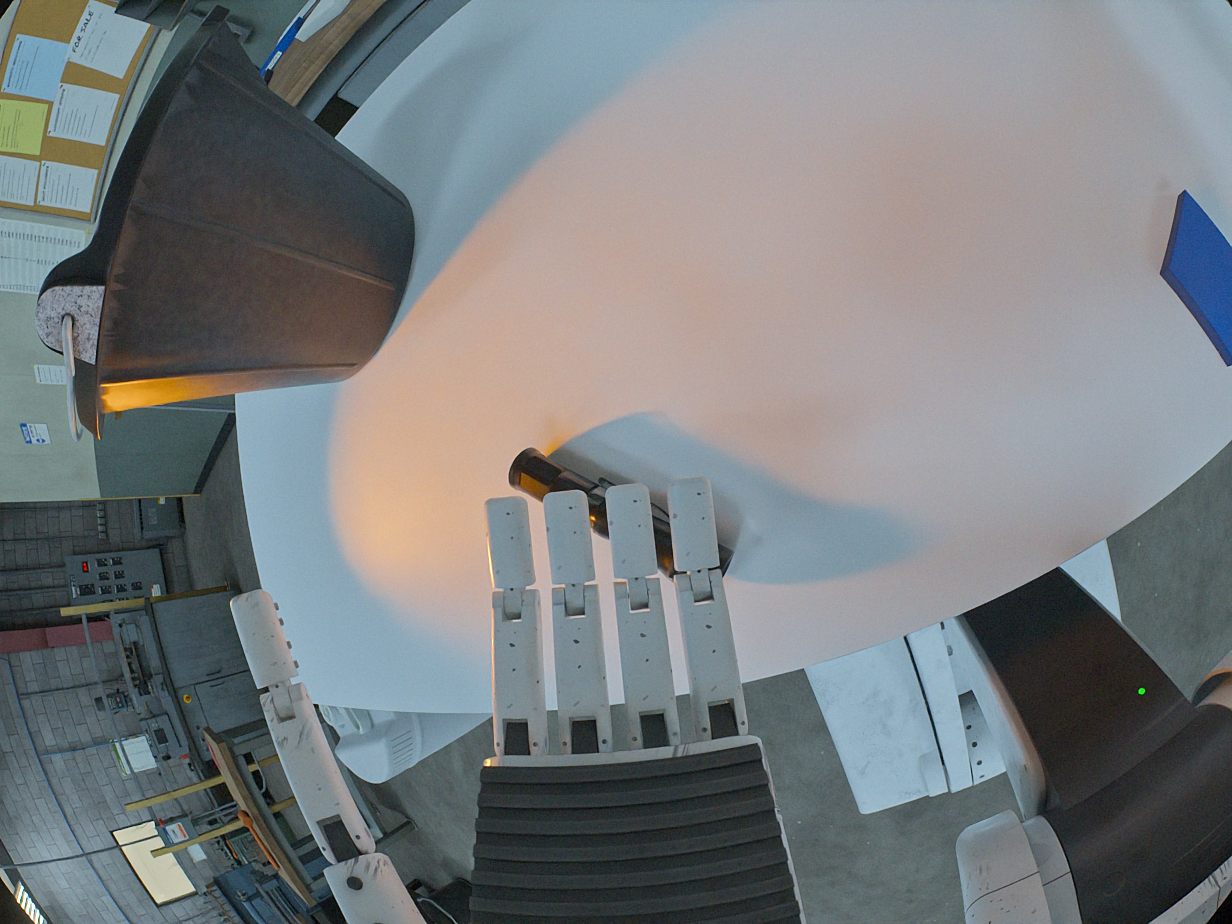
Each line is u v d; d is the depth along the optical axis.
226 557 2.786
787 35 0.189
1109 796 0.067
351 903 0.053
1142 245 0.102
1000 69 0.129
